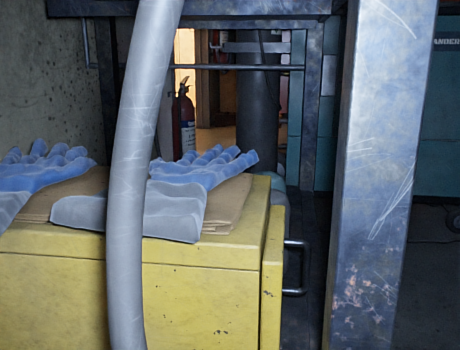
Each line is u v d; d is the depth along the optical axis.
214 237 0.449
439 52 1.324
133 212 0.224
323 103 1.419
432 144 1.410
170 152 2.452
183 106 2.196
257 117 1.576
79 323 0.490
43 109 1.171
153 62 0.199
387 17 0.256
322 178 1.496
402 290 1.175
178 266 0.450
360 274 0.309
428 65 0.261
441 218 1.681
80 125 1.382
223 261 0.440
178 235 0.394
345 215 0.297
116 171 0.217
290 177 1.511
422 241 1.458
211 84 3.625
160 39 0.195
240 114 1.607
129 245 0.228
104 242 0.453
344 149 0.287
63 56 1.262
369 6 0.256
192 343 0.476
